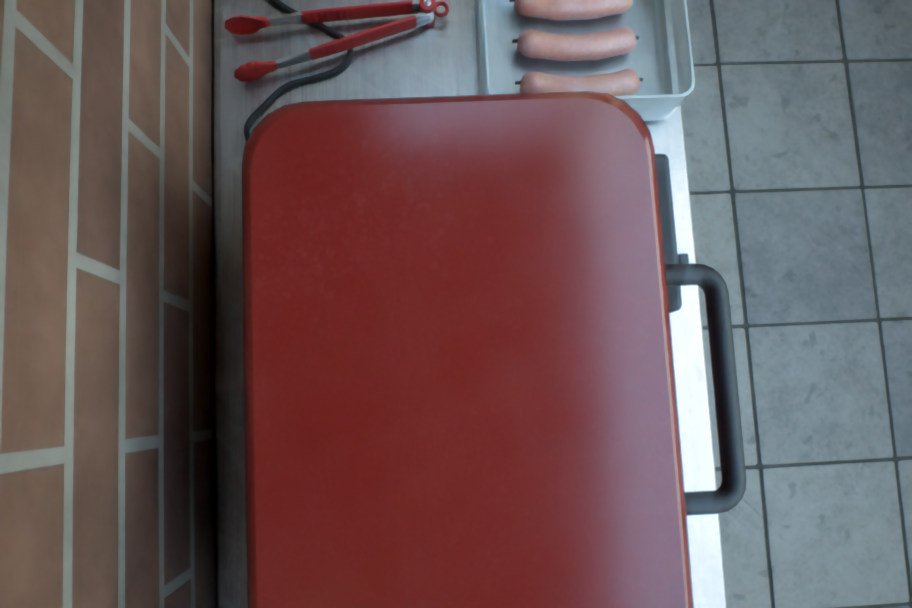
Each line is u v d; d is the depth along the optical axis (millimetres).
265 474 374
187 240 547
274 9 636
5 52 308
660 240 396
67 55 365
